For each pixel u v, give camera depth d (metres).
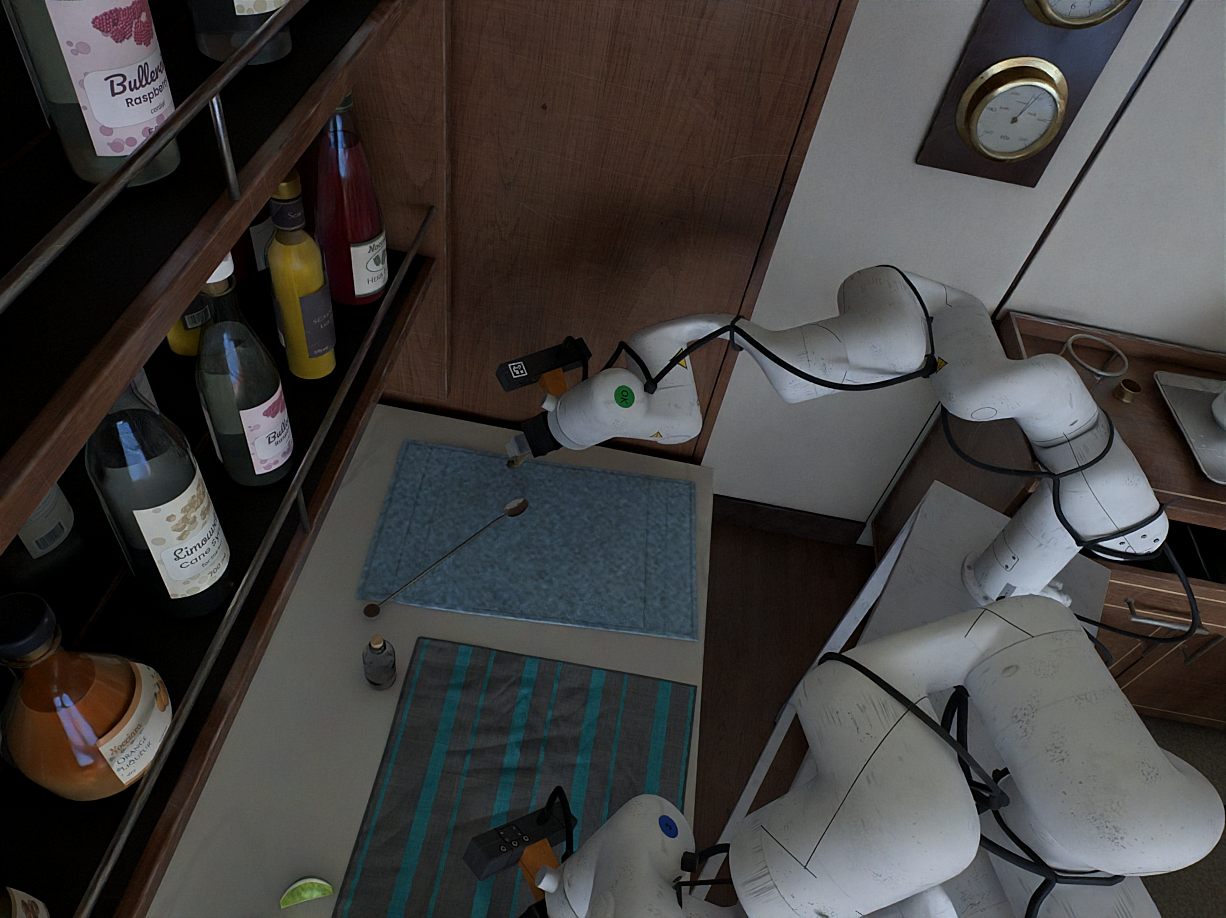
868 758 0.512
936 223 1.742
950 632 0.548
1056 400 0.944
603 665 1.160
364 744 1.042
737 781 2.024
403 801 1.004
